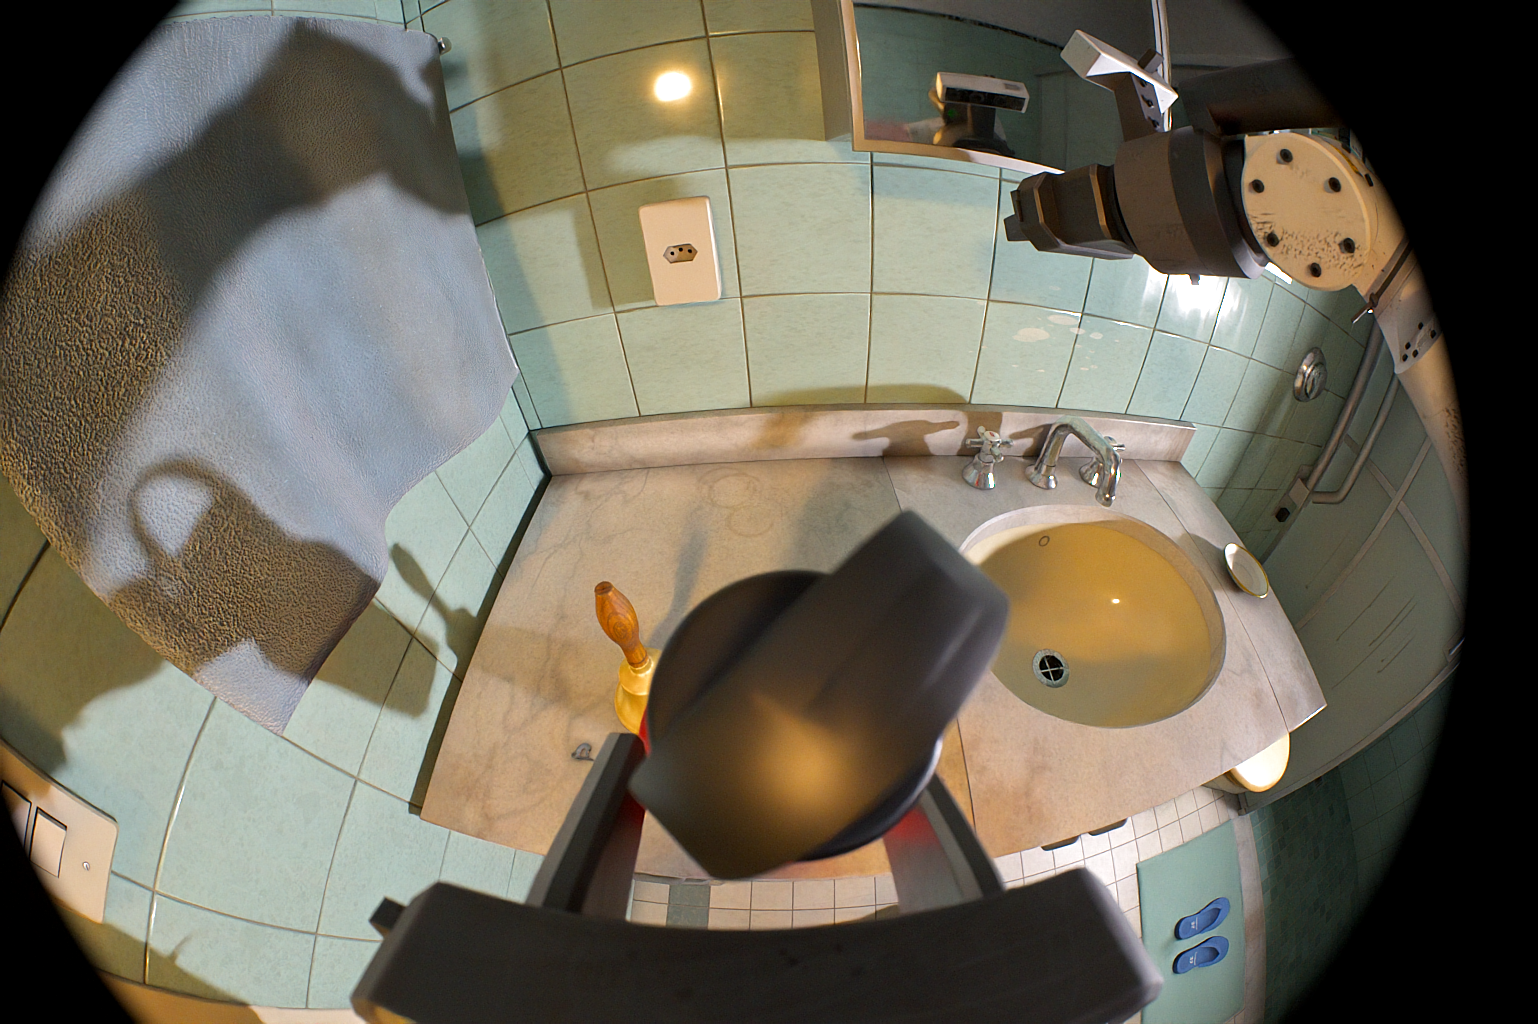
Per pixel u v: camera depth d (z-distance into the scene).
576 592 0.483
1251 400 0.395
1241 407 0.412
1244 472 0.501
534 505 0.632
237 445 0.138
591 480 0.628
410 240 0.244
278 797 0.184
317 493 0.194
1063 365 0.464
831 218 0.389
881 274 0.428
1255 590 0.306
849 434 0.565
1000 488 0.515
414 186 0.236
